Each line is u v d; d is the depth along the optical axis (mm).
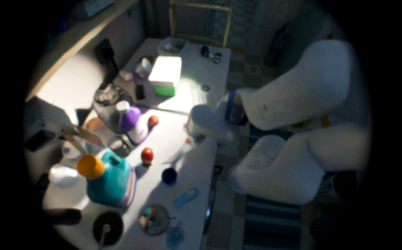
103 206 558
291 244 1260
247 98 307
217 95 891
